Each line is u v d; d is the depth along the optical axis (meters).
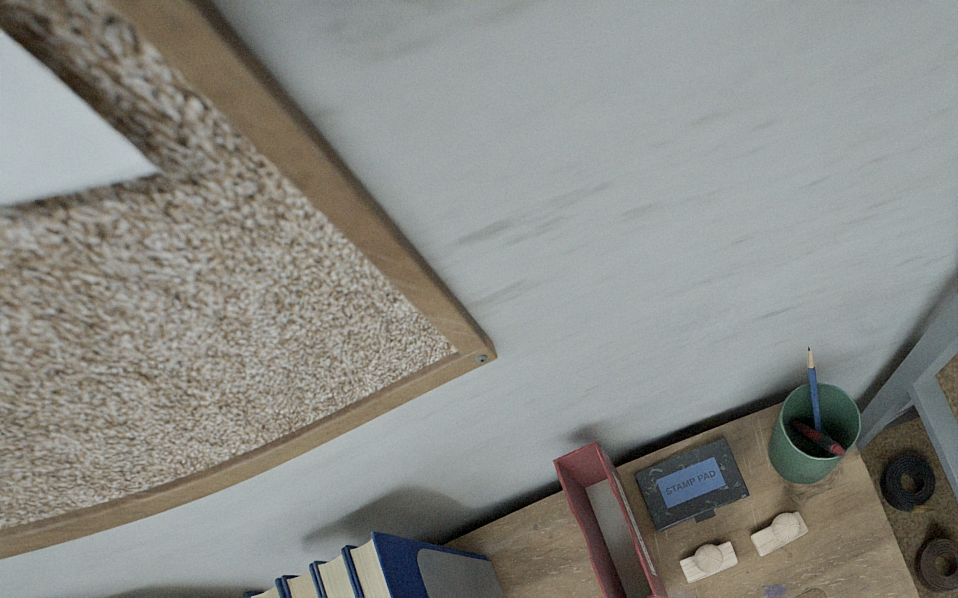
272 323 0.202
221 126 0.143
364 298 0.209
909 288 0.436
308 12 0.135
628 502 0.517
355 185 0.164
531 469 0.525
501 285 0.250
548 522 0.545
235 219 0.163
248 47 0.138
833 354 0.537
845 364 0.582
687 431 0.611
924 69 0.219
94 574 0.354
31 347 0.185
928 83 0.227
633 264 0.277
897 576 0.541
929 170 0.284
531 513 0.545
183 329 0.192
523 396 0.374
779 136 0.223
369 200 0.171
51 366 0.193
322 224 0.173
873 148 0.251
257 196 0.159
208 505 0.320
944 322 0.443
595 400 0.434
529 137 0.180
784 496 0.545
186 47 0.126
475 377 0.321
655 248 0.270
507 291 0.256
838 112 0.222
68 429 0.221
